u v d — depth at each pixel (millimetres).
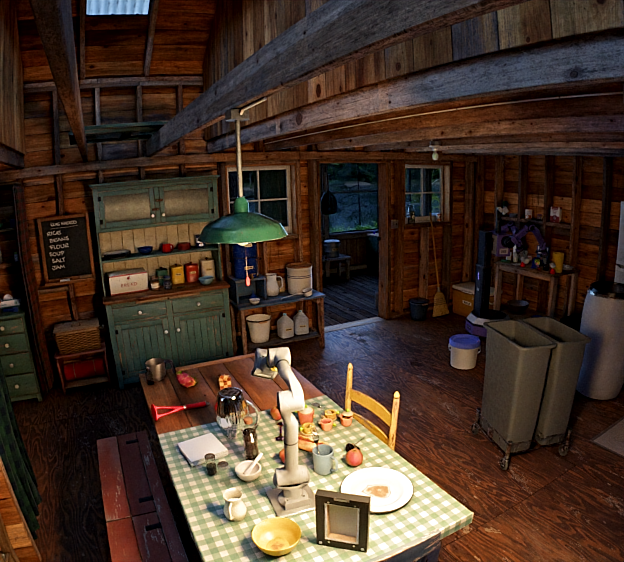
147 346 4046
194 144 4440
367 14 817
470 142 3679
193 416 2109
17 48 3024
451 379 4064
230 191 7901
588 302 3425
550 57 1066
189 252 4223
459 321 5651
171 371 2622
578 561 1845
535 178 5292
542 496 2388
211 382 2477
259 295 4816
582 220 4776
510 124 2588
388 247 5606
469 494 2502
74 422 3384
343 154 5007
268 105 2799
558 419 2664
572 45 995
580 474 2528
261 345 4644
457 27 1319
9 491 1771
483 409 3001
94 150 4004
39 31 568
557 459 2723
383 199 5495
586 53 965
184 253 4204
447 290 6237
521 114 1849
